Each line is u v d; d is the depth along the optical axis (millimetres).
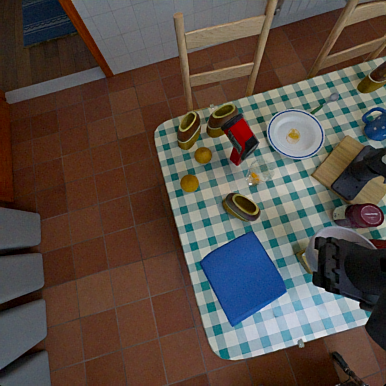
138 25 1388
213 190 608
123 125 1561
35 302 1199
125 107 1604
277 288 521
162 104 1586
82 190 1442
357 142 601
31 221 1323
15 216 1216
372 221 461
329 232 411
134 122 1561
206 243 569
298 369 1082
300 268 535
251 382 1081
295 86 683
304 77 1561
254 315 513
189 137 593
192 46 697
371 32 1628
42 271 1299
